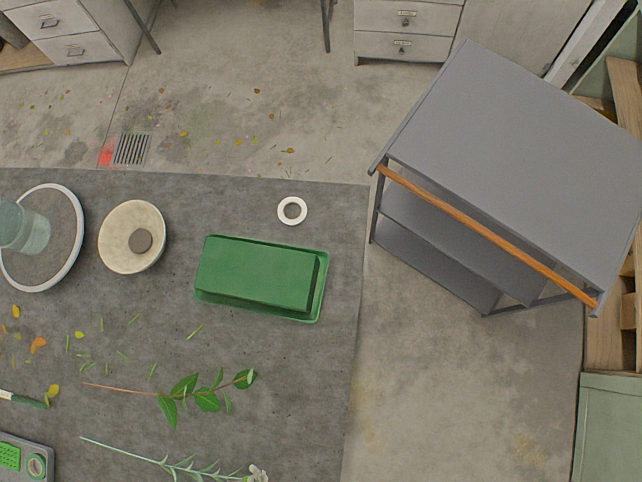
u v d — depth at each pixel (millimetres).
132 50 2106
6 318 858
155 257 792
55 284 866
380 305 1668
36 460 762
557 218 797
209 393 754
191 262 846
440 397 1553
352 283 802
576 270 767
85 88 2128
